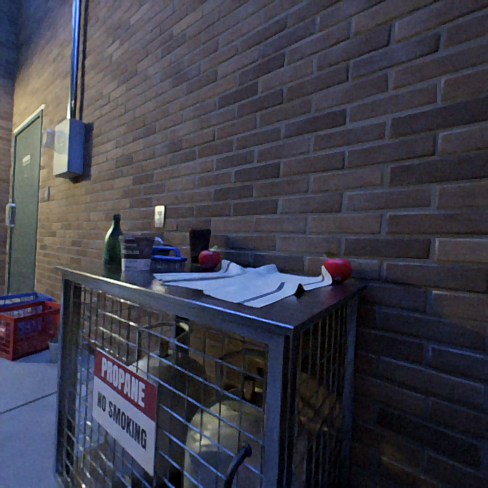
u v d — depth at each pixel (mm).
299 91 803
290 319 321
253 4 924
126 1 1492
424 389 590
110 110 1566
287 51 835
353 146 703
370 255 668
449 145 576
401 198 630
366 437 661
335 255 662
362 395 671
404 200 626
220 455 516
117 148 1506
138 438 494
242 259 919
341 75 726
